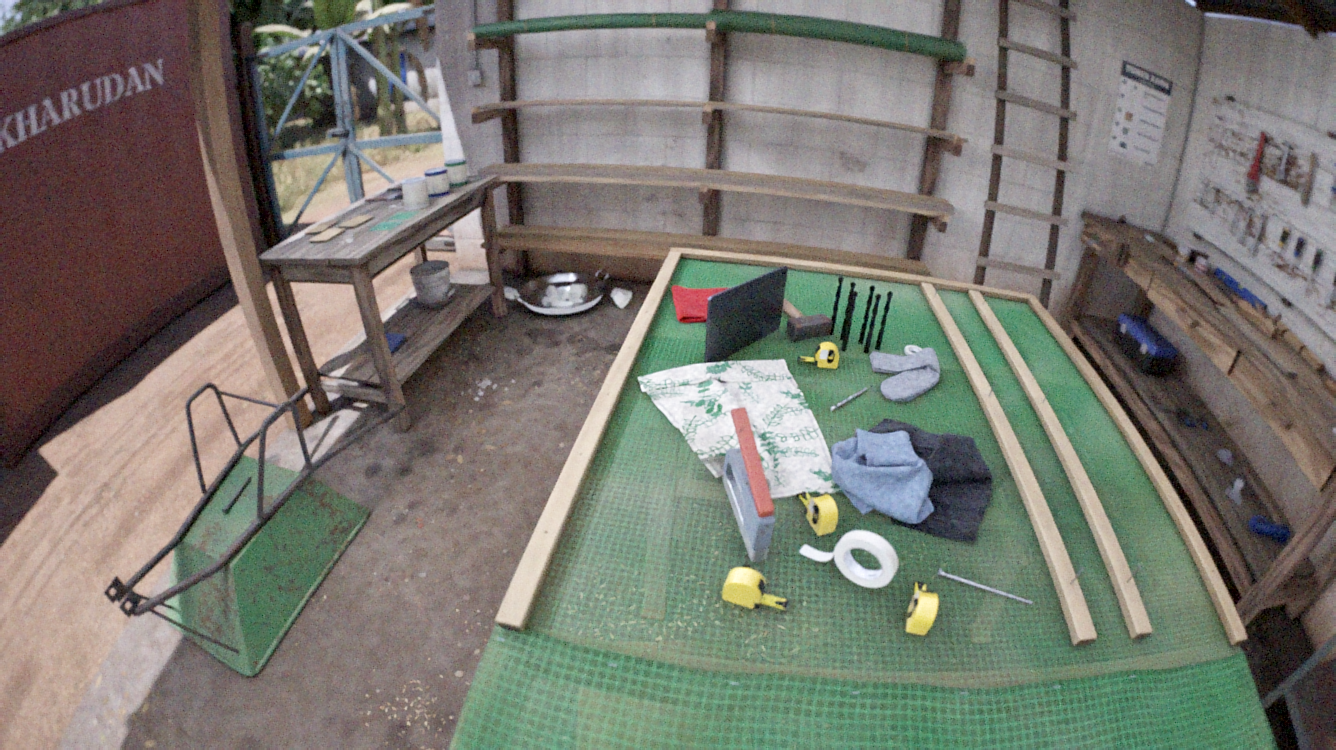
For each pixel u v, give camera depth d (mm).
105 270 2203
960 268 2987
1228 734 384
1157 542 710
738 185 2678
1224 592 569
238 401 2202
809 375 1129
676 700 556
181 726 885
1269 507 1371
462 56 2695
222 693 1030
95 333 2185
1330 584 968
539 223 3256
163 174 2564
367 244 1740
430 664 1283
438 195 2232
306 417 2079
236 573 1172
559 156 2996
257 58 2983
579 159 2993
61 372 1897
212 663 1099
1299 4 817
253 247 1642
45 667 756
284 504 1399
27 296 1542
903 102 2529
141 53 1967
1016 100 2145
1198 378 2186
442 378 2440
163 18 2016
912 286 1551
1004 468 893
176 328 2832
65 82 1400
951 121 2529
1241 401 1806
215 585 1160
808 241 3071
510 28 2286
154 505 1557
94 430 1858
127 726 788
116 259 2296
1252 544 1255
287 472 1514
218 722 949
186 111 2600
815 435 962
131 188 2295
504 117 2827
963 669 1304
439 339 2350
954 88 2424
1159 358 2193
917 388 1074
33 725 541
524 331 2825
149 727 828
